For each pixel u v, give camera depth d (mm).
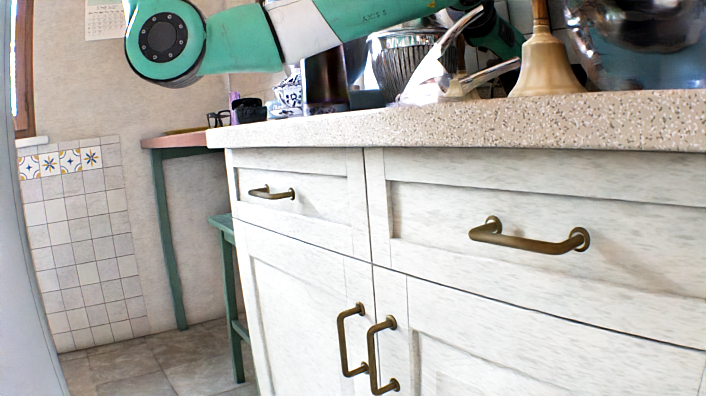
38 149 1737
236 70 545
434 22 669
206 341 1992
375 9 536
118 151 1951
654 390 304
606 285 345
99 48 1867
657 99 256
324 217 718
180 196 2136
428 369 558
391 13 545
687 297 286
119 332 1973
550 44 406
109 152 1928
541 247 354
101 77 1886
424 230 539
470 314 483
